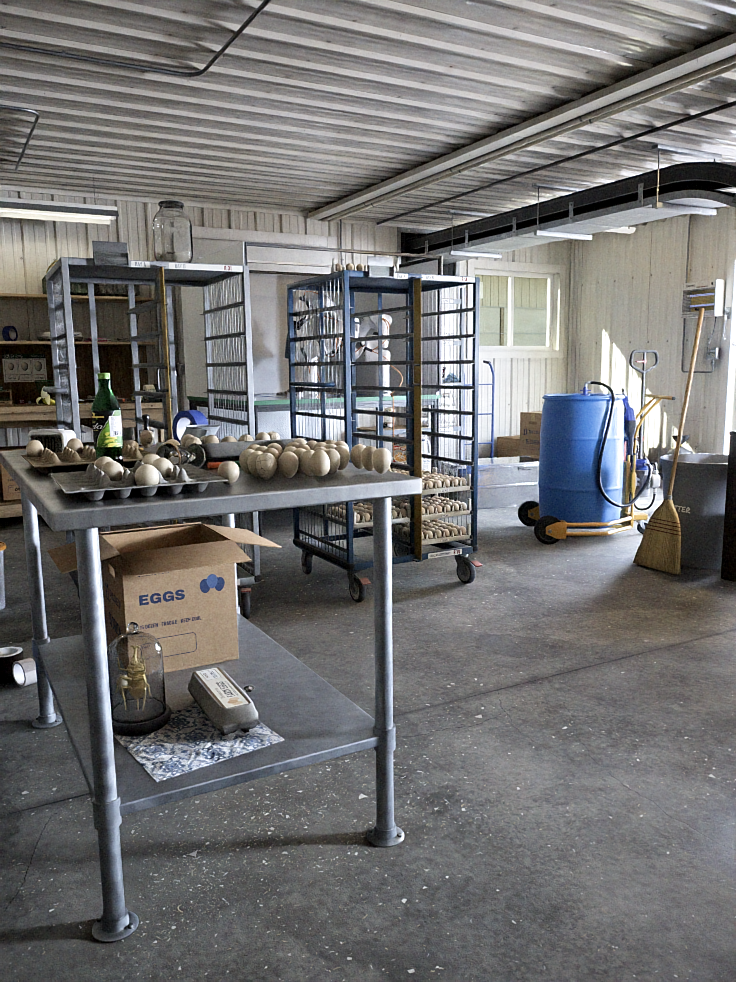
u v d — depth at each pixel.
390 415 3.906
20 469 1.933
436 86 3.844
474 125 4.478
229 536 2.327
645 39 3.275
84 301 6.056
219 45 3.327
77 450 2.037
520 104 4.098
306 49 3.378
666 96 3.958
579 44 3.365
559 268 8.262
